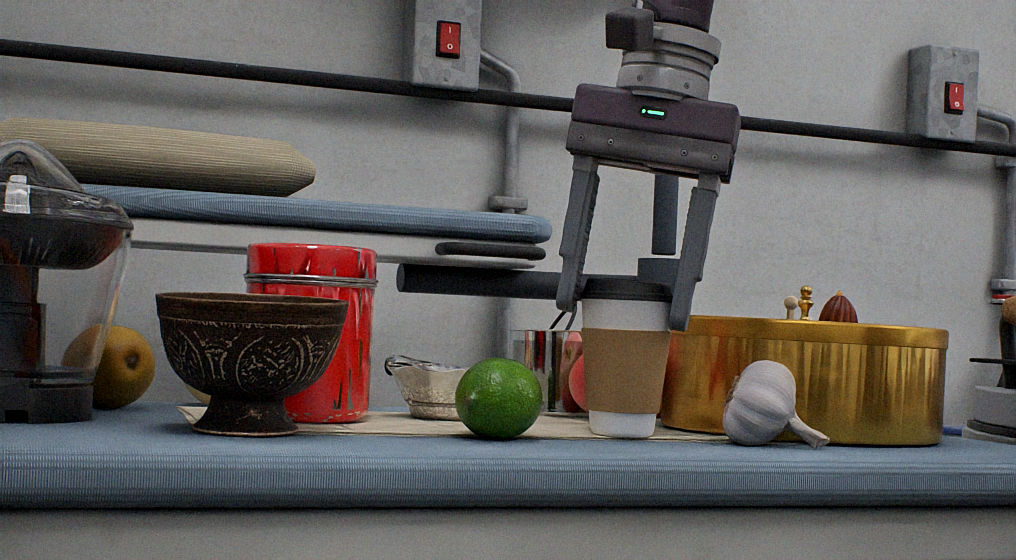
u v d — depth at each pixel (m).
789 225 1.814
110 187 1.309
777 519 0.981
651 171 1.060
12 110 1.494
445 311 1.656
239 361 0.901
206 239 1.336
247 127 1.578
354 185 1.619
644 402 1.027
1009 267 1.910
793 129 1.773
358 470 0.868
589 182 1.039
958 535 1.032
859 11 1.851
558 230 1.705
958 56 1.849
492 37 1.677
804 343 1.068
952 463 1.021
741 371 1.084
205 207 1.328
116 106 1.530
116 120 1.530
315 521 0.870
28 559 0.813
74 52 1.479
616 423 1.027
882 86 1.863
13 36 1.494
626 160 1.033
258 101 1.582
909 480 1.004
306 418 1.028
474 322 1.668
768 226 1.804
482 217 1.422
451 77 1.612
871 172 1.856
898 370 1.078
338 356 1.034
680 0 1.031
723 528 0.967
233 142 1.371
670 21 1.029
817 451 1.017
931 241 1.888
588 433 1.055
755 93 1.798
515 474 0.902
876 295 1.858
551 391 1.235
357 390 1.047
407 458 0.882
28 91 1.499
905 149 1.875
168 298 0.911
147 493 0.826
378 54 1.630
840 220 1.840
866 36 1.855
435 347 1.652
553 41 1.704
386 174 1.632
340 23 1.615
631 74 1.027
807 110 1.824
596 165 1.056
